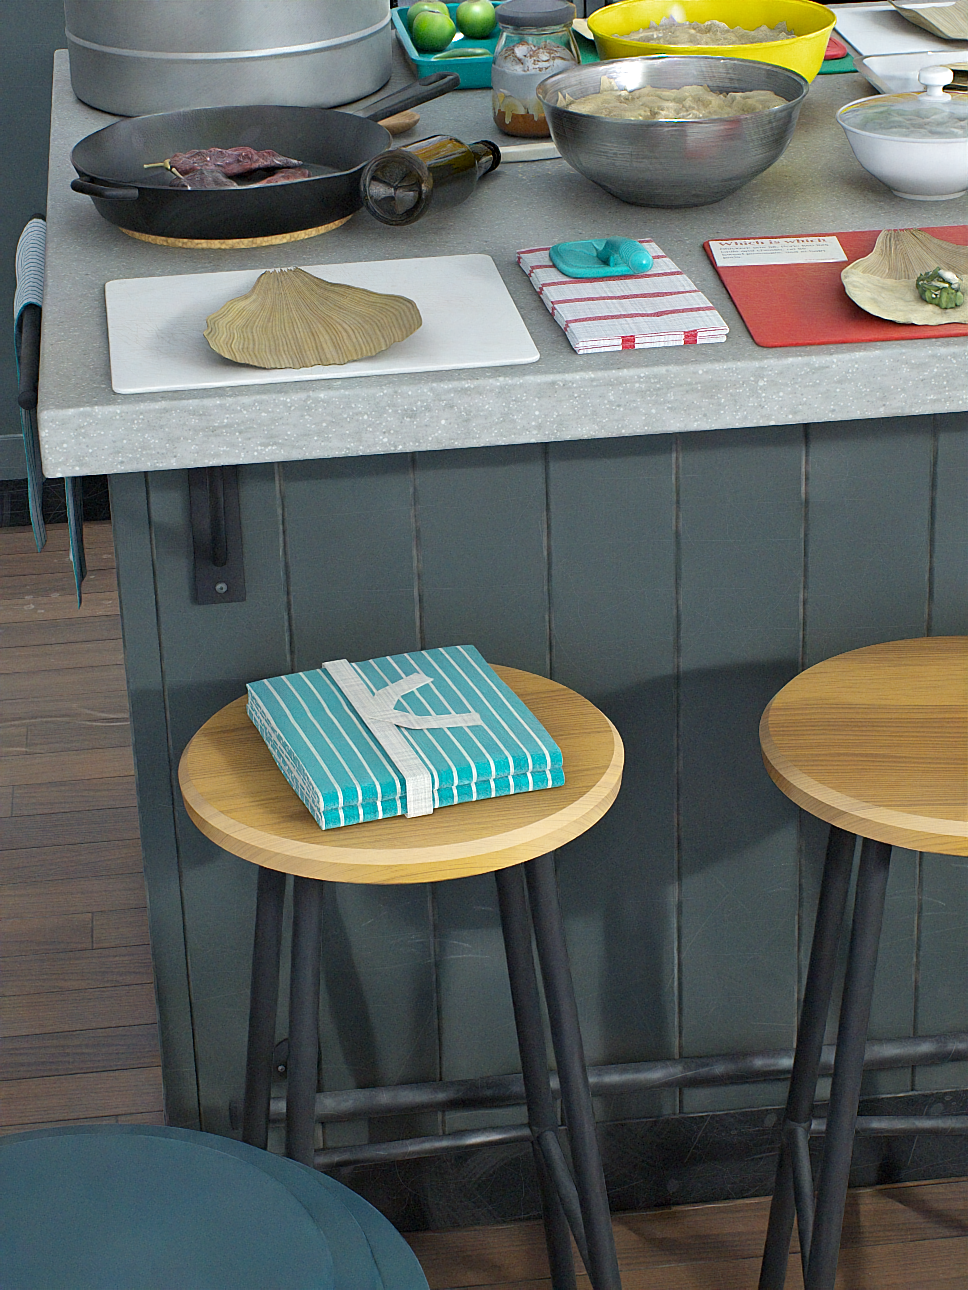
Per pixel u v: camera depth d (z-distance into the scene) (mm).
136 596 2408
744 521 2449
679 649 2492
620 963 2611
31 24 3959
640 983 2622
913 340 2068
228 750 2160
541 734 2101
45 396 2016
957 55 2766
